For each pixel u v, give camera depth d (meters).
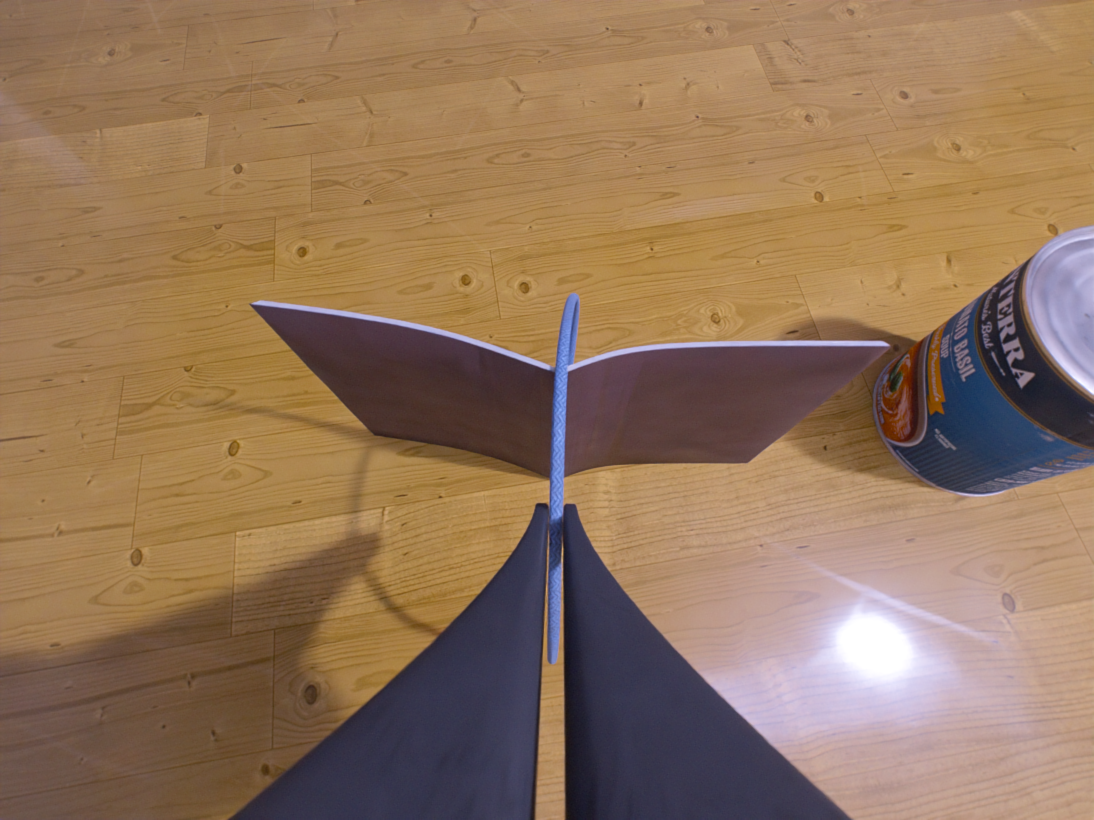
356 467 0.311
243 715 0.266
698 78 0.421
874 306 0.345
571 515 0.151
